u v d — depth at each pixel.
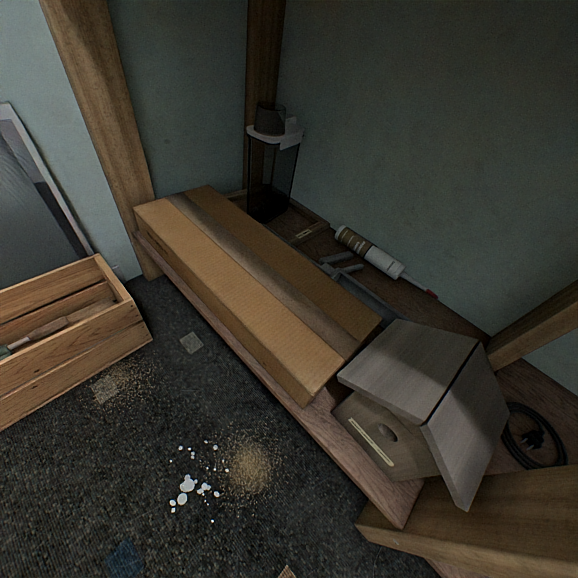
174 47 0.532
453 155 0.516
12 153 0.458
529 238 0.492
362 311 0.509
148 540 0.452
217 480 0.525
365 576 0.462
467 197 0.534
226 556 0.454
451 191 0.549
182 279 0.594
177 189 0.748
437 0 0.425
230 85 0.667
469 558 0.263
